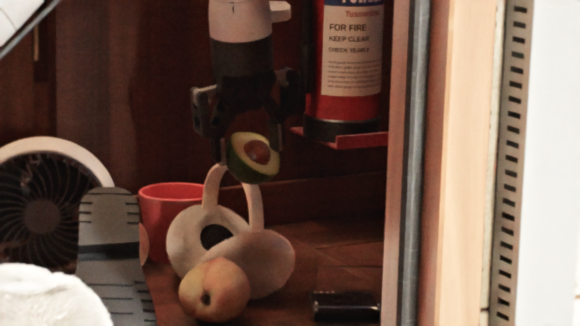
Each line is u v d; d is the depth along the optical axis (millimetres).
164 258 2362
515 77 1455
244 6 2048
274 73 2129
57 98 2396
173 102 2482
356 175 2643
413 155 1463
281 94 2166
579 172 1480
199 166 2523
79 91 2409
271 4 2133
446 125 1438
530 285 1480
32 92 2403
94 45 2406
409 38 1448
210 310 2084
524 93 1443
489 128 1461
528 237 1468
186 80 2484
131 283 1867
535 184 1460
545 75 1441
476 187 1464
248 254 2165
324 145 2617
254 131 2555
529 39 1431
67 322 1657
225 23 2057
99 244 1896
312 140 2605
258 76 2117
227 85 2098
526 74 1438
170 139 2492
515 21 1465
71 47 2390
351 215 2653
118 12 2412
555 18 1434
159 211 2338
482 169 1463
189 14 2465
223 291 2076
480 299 1494
